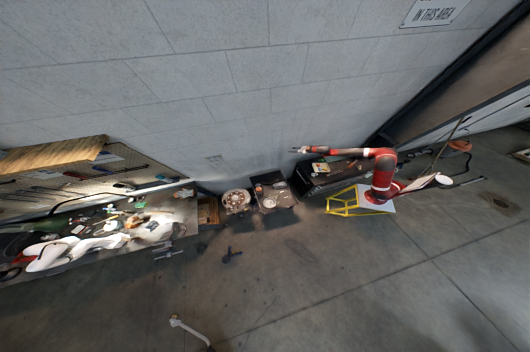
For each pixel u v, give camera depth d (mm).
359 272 1629
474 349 1250
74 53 443
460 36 758
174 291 1565
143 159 979
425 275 1595
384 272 1623
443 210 2080
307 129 1207
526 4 657
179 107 707
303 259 1728
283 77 706
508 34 753
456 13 638
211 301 1503
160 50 491
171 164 1151
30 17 365
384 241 1833
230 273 1657
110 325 1408
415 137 1296
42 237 1171
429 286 1533
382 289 1527
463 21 685
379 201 1205
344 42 628
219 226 1789
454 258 1692
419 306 1435
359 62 742
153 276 1658
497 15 703
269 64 630
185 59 533
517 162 2642
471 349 1250
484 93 891
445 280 1562
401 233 1890
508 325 1335
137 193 1478
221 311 1451
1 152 626
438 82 1032
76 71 483
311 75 737
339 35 597
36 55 427
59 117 603
